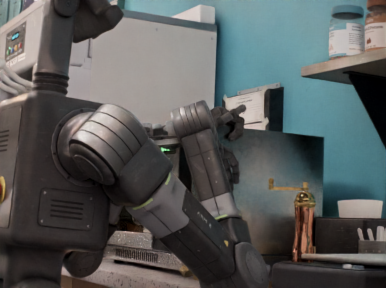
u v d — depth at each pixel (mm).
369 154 2110
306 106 2377
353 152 2170
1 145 1329
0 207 1291
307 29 2400
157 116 2691
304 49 2407
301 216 1720
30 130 1252
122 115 1202
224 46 2828
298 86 2420
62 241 1268
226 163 1666
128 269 2019
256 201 1979
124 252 2163
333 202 2228
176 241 1280
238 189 1956
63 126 1273
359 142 2150
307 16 2404
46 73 1396
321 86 2319
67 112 1285
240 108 1755
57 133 1272
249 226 1965
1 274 1306
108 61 2618
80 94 2565
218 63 2856
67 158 1241
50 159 1264
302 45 2417
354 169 2160
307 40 2396
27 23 2663
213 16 2836
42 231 1250
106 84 2609
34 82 1409
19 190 1241
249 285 1310
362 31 1953
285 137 2033
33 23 2600
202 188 1422
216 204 1405
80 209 1285
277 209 2008
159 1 3327
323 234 1983
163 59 2715
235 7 2782
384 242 1669
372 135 2105
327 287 1277
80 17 1472
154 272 1953
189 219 1259
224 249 1305
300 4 2441
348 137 2194
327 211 2248
